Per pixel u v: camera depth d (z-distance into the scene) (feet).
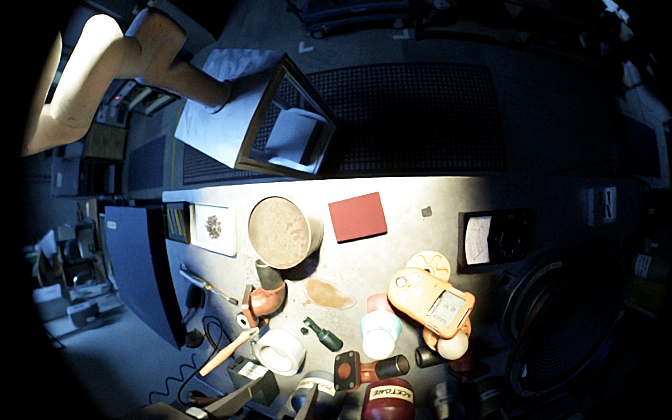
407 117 3.925
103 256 2.652
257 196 1.277
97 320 1.232
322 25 3.646
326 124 3.732
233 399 0.344
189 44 4.638
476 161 3.673
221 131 1.745
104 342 1.021
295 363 1.088
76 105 0.245
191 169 5.077
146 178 5.766
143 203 2.494
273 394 1.181
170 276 1.677
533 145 3.384
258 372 1.176
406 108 3.924
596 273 0.518
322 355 1.212
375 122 4.058
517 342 0.582
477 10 2.942
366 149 4.099
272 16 4.579
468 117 3.679
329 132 3.722
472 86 3.631
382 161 4.033
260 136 4.556
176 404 0.849
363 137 4.099
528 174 3.433
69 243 3.326
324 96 4.247
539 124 3.323
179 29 0.795
